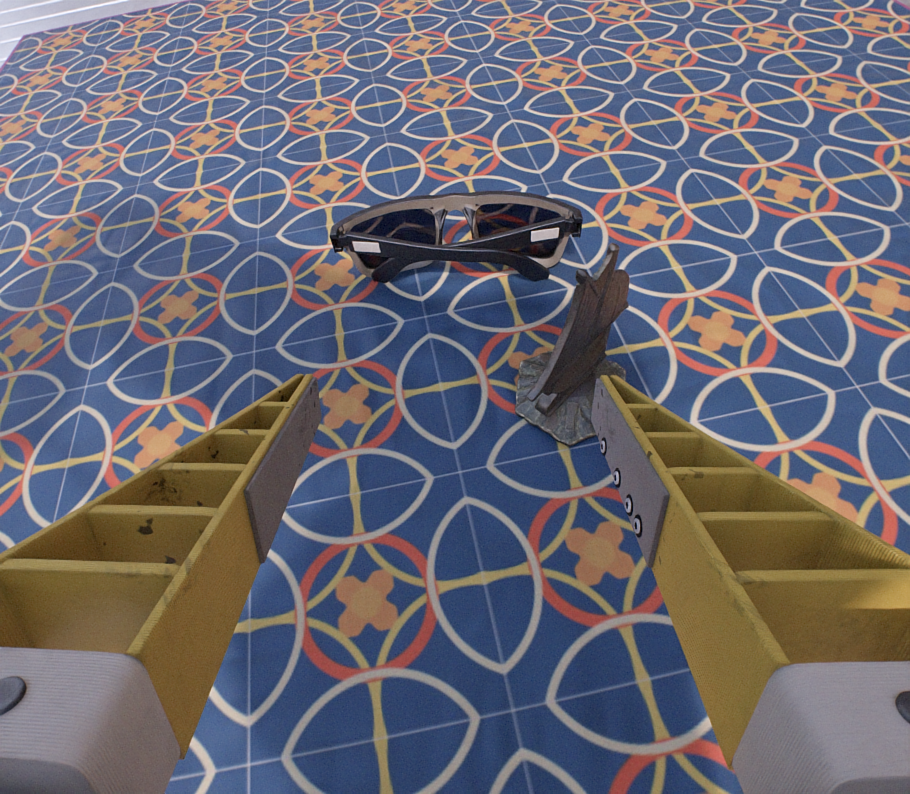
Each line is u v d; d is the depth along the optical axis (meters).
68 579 0.073
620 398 0.121
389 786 0.192
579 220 0.287
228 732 0.206
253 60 0.540
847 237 0.325
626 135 0.405
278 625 0.227
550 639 0.215
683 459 0.107
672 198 0.359
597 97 0.439
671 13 0.517
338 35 0.554
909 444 0.246
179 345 0.324
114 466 0.280
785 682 0.057
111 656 0.059
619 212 0.355
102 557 0.088
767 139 0.387
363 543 0.244
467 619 0.222
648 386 0.277
